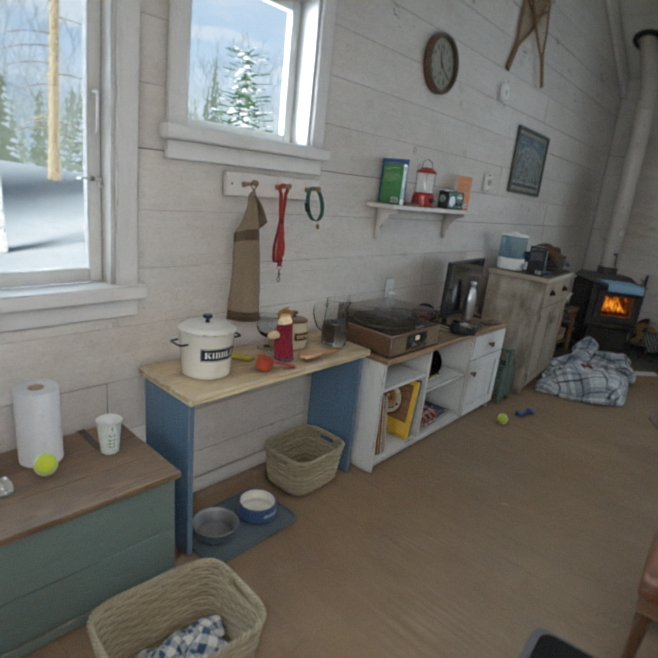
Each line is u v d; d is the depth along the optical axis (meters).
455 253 3.307
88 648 1.379
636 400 3.779
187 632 1.389
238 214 1.933
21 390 1.380
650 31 4.392
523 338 3.539
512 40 3.126
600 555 1.997
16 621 1.230
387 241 2.706
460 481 2.447
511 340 3.596
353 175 2.361
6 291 1.420
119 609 1.318
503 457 2.722
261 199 1.997
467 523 2.130
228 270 1.972
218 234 1.891
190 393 1.609
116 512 1.374
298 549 1.876
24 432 1.384
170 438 1.722
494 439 2.920
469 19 2.715
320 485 2.271
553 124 3.961
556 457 2.777
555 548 2.018
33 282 1.502
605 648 1.551
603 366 4.059
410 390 2.617
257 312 1.956
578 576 1.868
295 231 2.182
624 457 2.851
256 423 2.329
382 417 2.424
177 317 1.857
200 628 1.371
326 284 2.431
